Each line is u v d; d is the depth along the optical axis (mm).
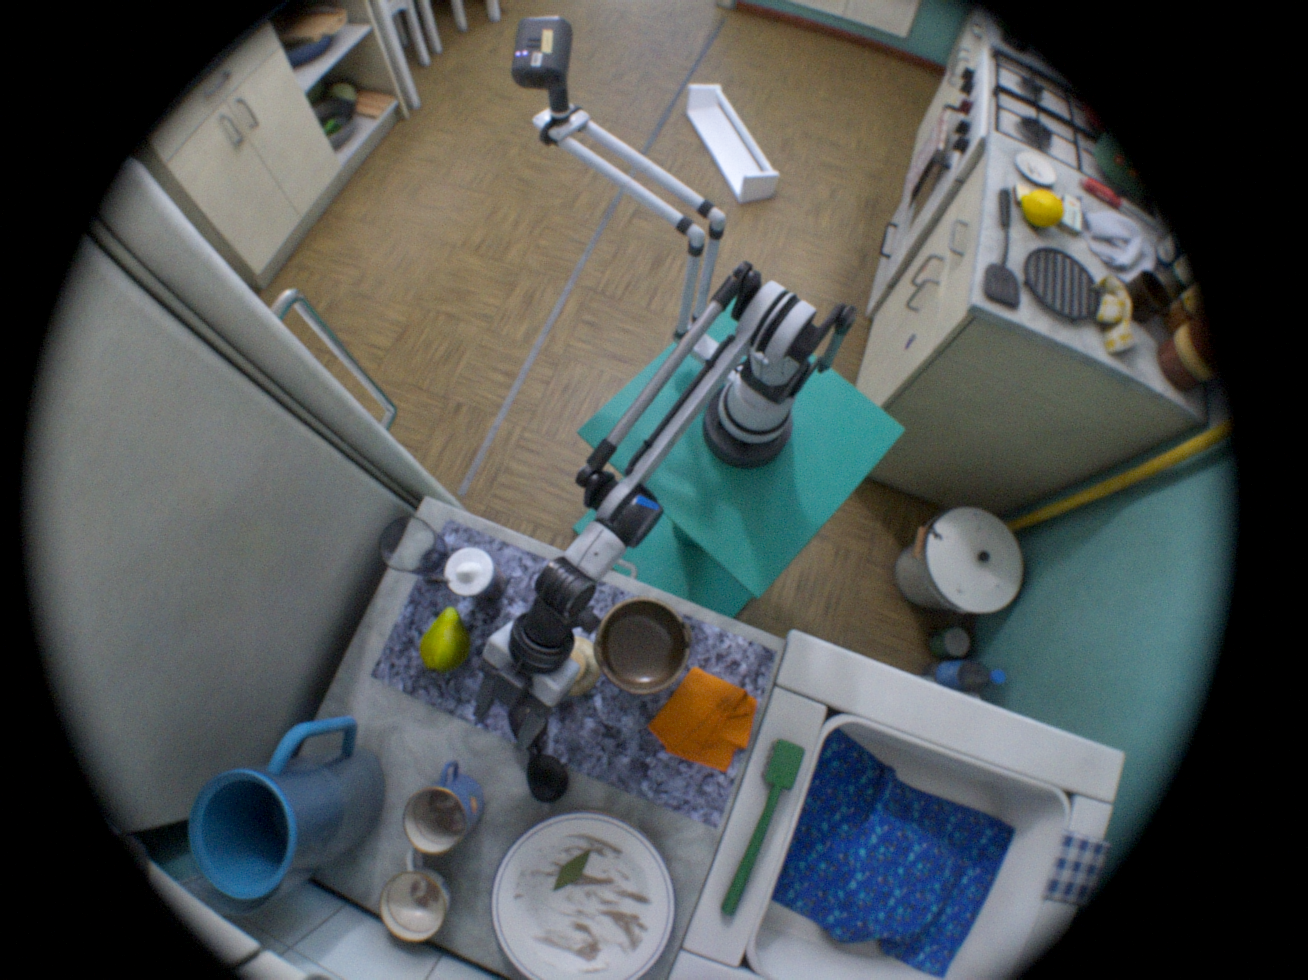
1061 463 1258
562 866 666
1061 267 963
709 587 1623
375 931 622
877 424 990
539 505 1708
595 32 2430
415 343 1880
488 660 563
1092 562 1151
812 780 848
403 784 704
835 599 1629
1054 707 1103
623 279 1964
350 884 663
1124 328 895
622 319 1913
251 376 479
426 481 880
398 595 780
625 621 715
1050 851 686
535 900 653
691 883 672
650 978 635
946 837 806
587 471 507
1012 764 711
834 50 2423
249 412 477
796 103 2279
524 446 1767
